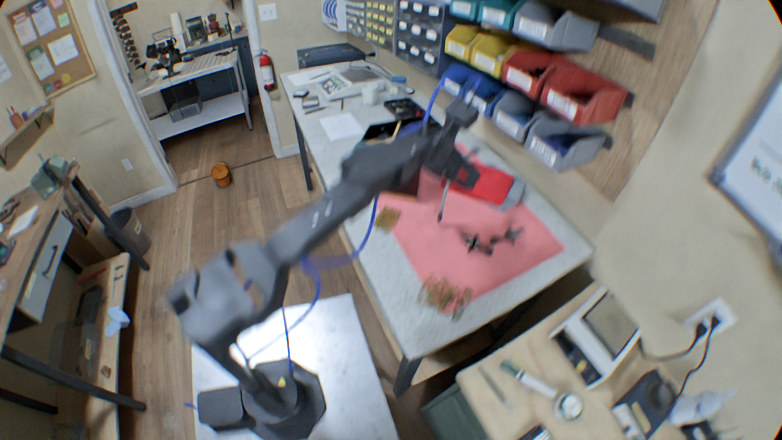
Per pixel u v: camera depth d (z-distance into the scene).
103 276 1.264
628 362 0.484
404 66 1.295
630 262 0.548
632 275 0.547
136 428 0.896
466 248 0.639
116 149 1.583
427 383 1.221
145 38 2.448
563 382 0.476
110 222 1.208
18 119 0.779
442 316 0.529
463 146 0.930
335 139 0.939
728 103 0.253
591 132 0.545
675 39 0.293
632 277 0.548
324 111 1.090
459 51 0.657
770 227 0.222
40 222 0.647
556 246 0.647
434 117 1.070
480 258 0.621
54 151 1.176
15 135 0.745
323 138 0.944
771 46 0.149
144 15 2.244
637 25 0.348
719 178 0.300
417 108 1.111
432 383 1.220
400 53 1.005
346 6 1.306
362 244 0.411
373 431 0.517
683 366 0.415
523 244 0.650
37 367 0.470
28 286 0.531
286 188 2.121
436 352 1.123
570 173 0.667
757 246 0.252
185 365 1.179
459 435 0.673
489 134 0.928
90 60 1.079
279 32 1.652
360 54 1.597
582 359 0.469
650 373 0.421
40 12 0.684
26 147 0.903
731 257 0.305
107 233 1.435
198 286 0.264
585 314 0.509
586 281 0.699
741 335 0.282
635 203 0.505
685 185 0.379
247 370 0.399
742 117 0.236
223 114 2.586
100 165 1.574
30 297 0.529
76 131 1.303
